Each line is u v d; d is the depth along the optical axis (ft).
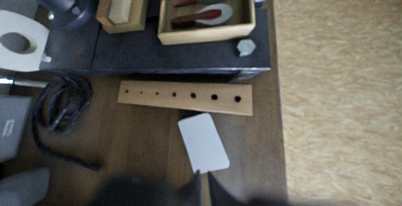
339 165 2.393
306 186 2.469
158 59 0.489
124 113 0.690
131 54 0.534
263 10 0.408
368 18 2.710
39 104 0.890
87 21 0.664
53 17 0.661
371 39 2.626
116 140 0.671
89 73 0.713
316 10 3.032
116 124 0.691
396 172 2.174
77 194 0.674
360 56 2.623
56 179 0.736
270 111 0.493
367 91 2.485
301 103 2.755
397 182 2.149
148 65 0.497
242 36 0.394
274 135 0.474
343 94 2.581
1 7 1.025
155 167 0.581
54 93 0.822
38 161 0.809
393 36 2.535
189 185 0.223
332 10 2.935
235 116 0.526
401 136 2.239
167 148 0.582
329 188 2.371
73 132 0.771
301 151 2.595
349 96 2.548
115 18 0.487
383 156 2.254
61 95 0.871
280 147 0.462
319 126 2.591
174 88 0.509
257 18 0.408
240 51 0.375
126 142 0.651
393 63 2.457
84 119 0.766
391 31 2.559
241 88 0.435
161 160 0.579
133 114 0.672
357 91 2.528
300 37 3.017
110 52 0.573
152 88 0.539
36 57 0.852
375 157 2.280
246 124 0.508
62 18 0.633
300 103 2.760
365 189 2.239
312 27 2.985
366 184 2.247
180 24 0.445
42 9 1.195
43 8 1.194
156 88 0.533
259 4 0.435
